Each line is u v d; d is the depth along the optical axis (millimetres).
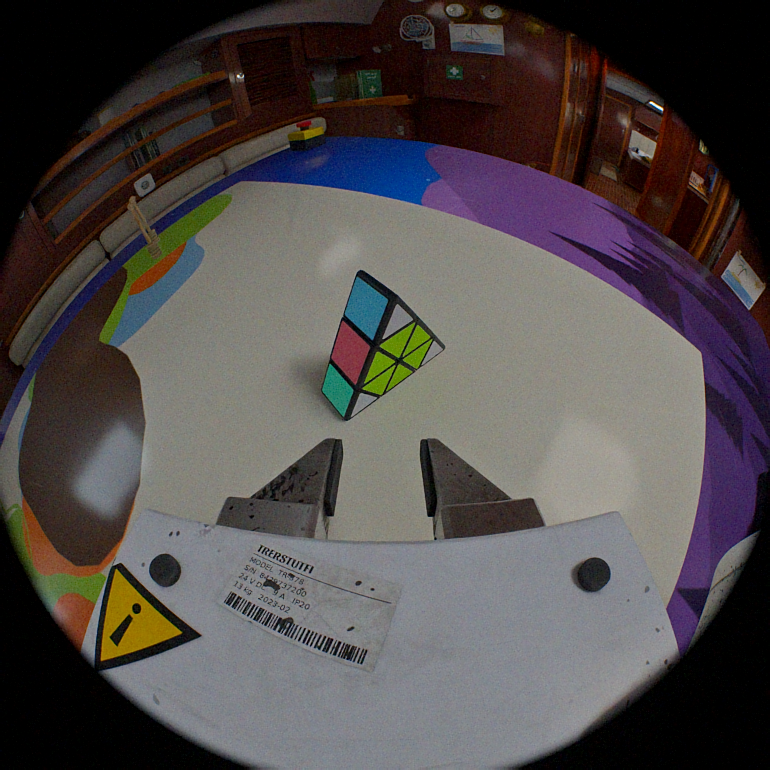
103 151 535
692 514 119
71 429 193
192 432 185
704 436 147
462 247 271
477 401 184
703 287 255
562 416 174
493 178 390
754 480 106
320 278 257
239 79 672
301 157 525
